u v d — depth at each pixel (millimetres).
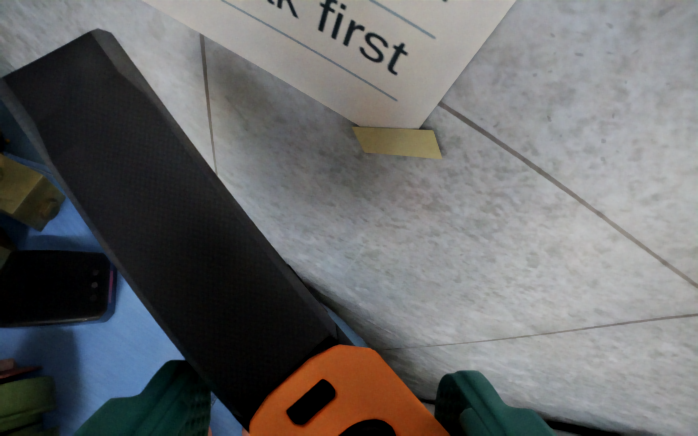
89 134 85
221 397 83
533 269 220
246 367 83
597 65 108
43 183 374
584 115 124
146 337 400
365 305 456
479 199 192
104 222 82
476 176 179
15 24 284
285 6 146
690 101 101
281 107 208
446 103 152
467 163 175
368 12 132
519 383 437
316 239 350
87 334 383
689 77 97
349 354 86
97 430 63
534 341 308
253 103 218
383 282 360
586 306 224
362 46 146
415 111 162
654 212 141
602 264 184
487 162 168
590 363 292
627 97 111
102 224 82
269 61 178
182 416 74
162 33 201
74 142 84
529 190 169
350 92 171
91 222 82
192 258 86
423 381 732
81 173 83
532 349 325
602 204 152
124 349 389
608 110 118
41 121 80
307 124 210
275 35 162
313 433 80
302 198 292
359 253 328
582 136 132
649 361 242
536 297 245
